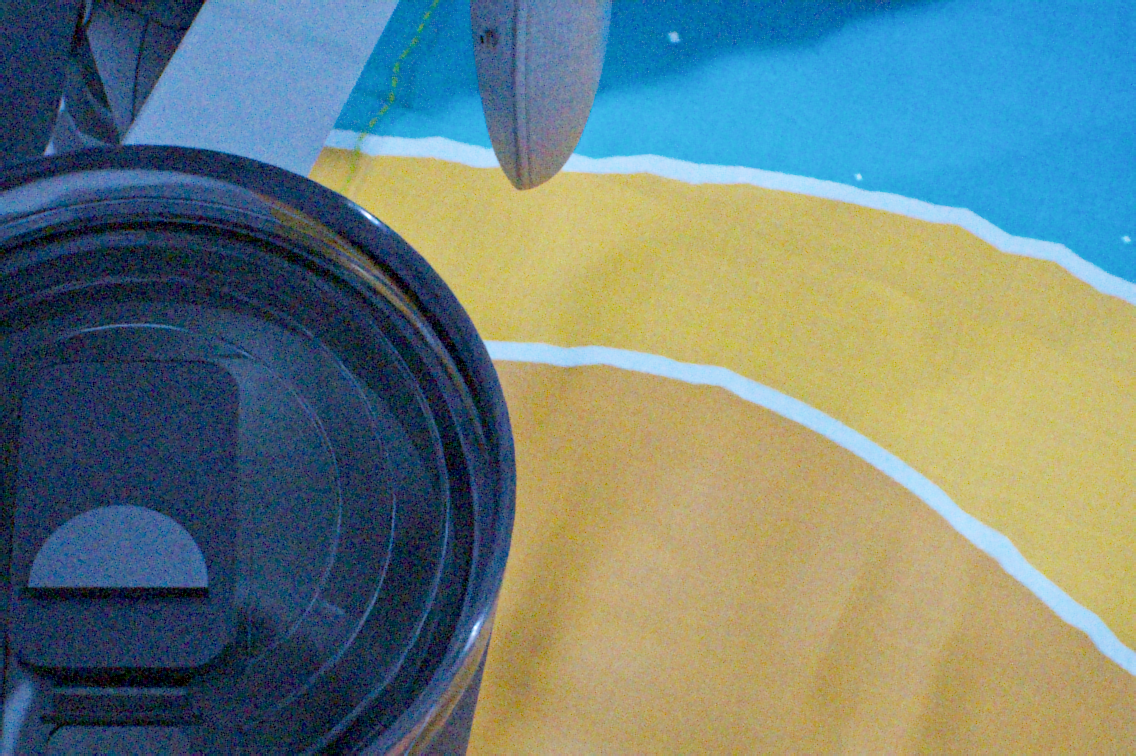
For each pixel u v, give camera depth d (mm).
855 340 464
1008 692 438
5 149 724
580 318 465
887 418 458
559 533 448
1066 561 448
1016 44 491
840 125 482
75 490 339
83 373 346
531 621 441
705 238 472
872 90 486
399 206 473
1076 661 440
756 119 482
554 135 411
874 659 440
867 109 484
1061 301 468
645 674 438
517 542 447
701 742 433
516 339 463
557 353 462
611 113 482
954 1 494
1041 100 486
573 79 407
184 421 344
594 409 458
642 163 478
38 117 735
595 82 410
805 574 446
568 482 452
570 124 411
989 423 458
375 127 480
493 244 471
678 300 467
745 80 486
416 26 489
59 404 344
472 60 486
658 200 475
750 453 455
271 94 484
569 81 407
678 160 478
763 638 441
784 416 458
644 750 432
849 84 486
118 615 332
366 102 482
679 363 462
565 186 476
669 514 450
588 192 475
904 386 461
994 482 453
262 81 485
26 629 331
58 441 342
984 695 437
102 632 331
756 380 461
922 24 492
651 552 447
